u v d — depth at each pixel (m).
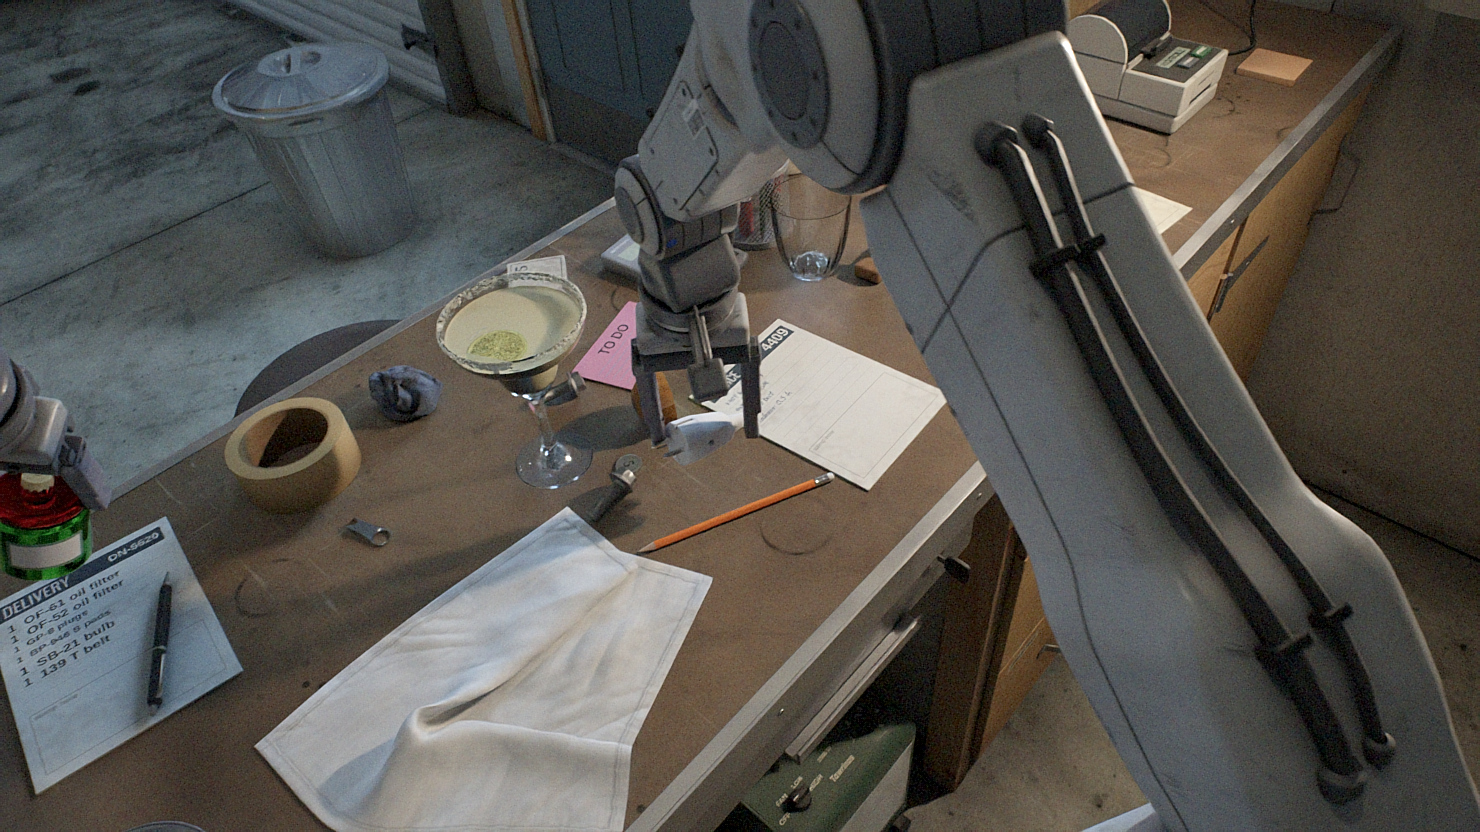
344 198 2.680
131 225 3.040
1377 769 0.262
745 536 0.808
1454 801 0.271
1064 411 0.277
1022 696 1.564
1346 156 1.491
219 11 4.290
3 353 0.543
